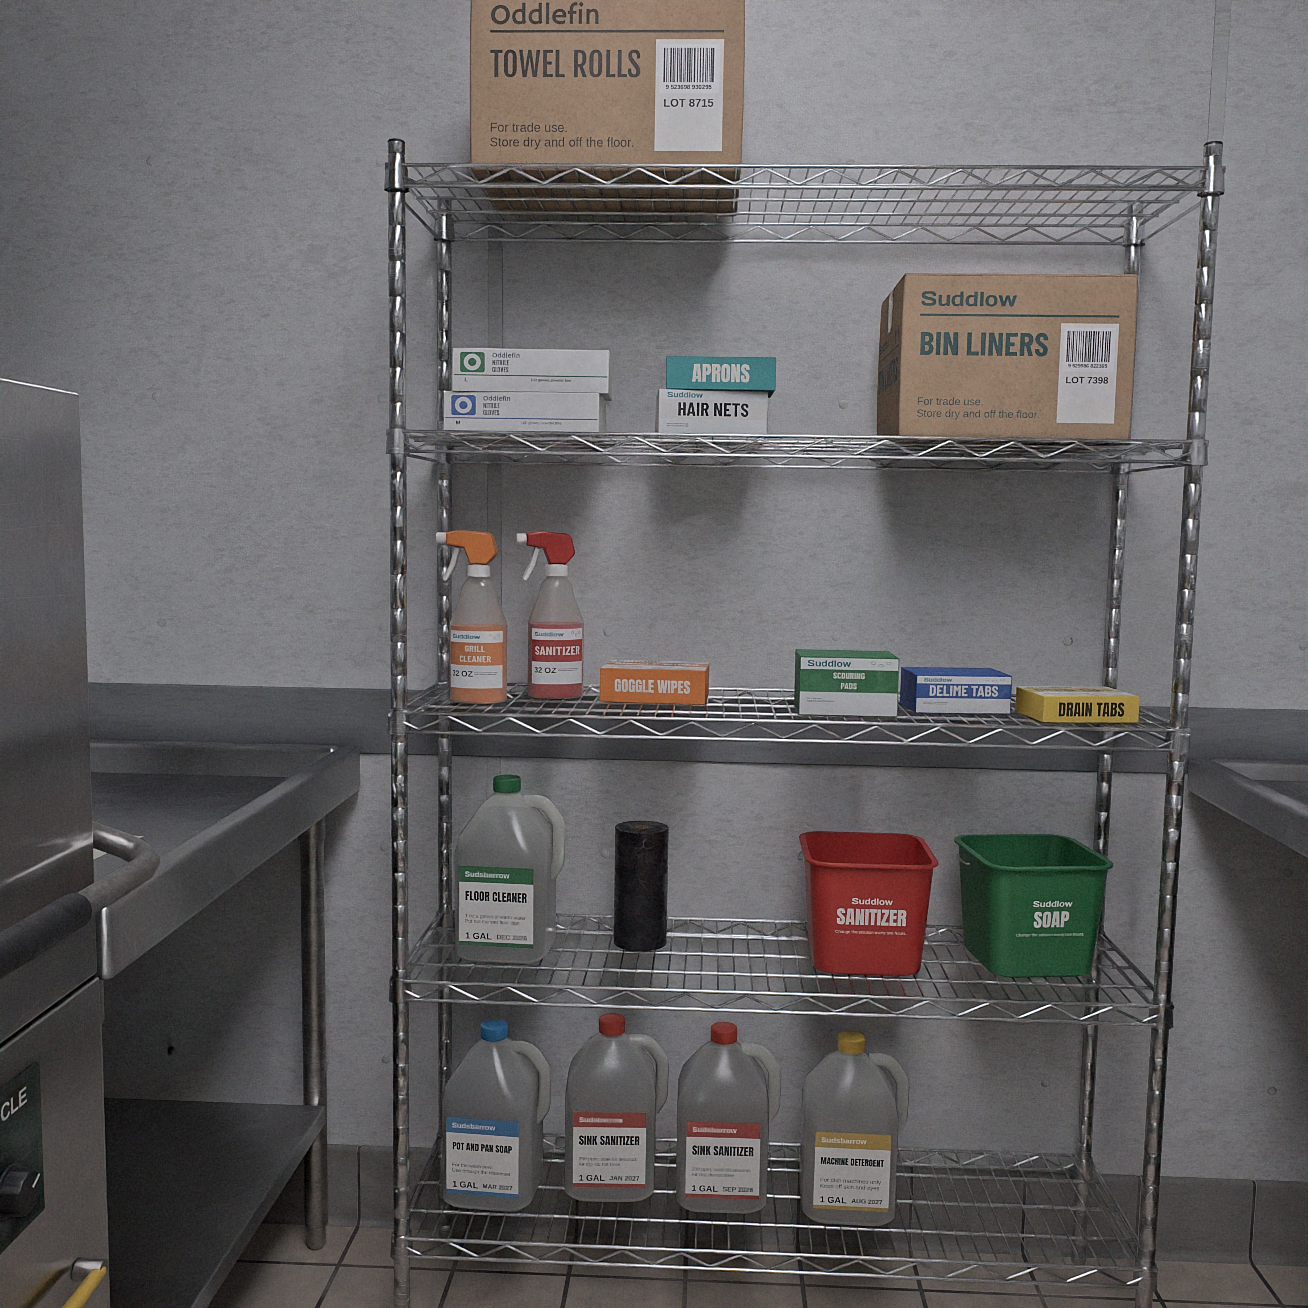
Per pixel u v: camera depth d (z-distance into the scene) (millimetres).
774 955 2068
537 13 1800
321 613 2249
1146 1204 1907
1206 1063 2259
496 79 1811
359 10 2139
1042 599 2188
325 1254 2253
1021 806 2227
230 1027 2337
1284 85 2083
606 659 2234
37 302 2215
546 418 1914
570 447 2169
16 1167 1138
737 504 2195
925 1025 2276
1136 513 2165
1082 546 2175
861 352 2159
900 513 2184
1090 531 2172
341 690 2255
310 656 2258
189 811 1956
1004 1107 2285
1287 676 2182
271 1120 2170
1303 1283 2215
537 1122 2082
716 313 2163
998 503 2174
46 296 2213
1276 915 2226
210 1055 2345
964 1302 2145
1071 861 2100
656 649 2228
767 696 2227
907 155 2122
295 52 2151
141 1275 1724
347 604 2245
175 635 2265
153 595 2260
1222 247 2114
